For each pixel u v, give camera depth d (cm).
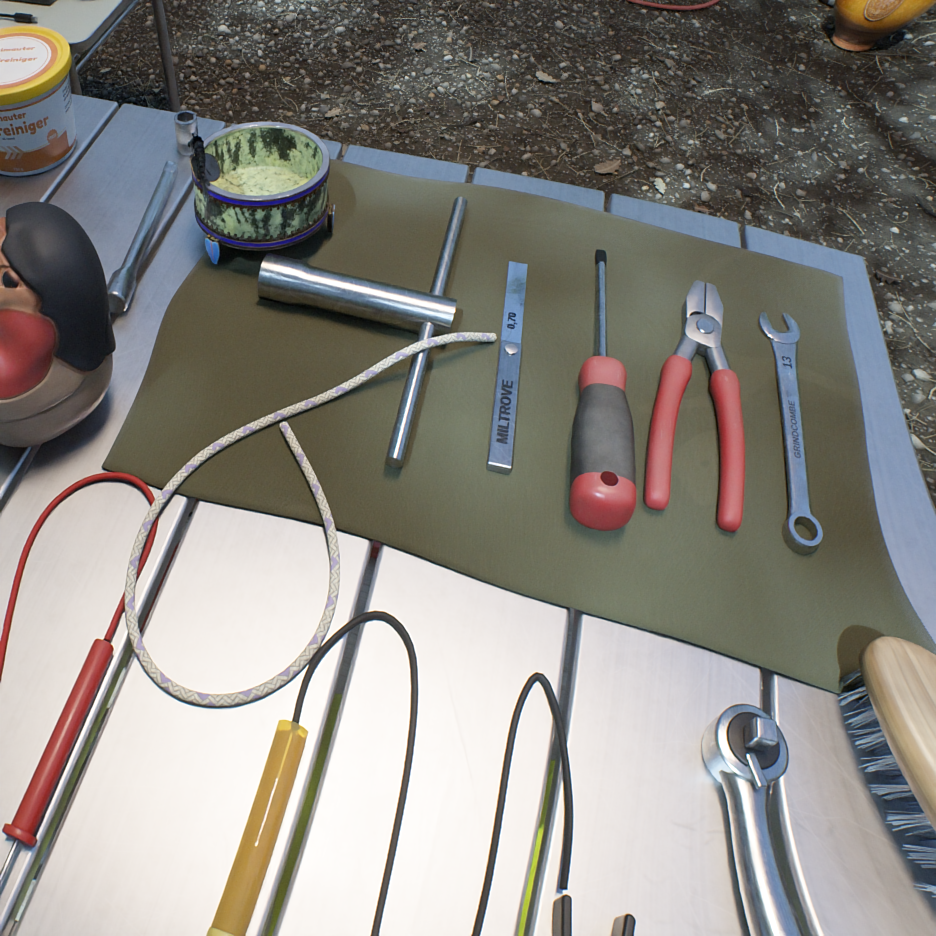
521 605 38.6
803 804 31.6
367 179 59.8
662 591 38.2
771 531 39.7
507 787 33.1
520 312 50.3
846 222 151.2
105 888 31.5
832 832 31.1
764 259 52.9
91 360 42.2
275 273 50.5
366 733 35.2
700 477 42.4
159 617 39.1
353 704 36.1
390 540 41.0
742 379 46.4
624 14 207.2
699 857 30.6
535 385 46.9
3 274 38.5
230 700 35.9
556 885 30.5
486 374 47.6
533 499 42.1
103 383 44.3
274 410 46.5
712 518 40.6
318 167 55.1
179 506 43.0
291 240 52.2
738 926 29.2
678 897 29.7
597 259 52.7
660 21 203.6
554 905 29.7
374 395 46.8
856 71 188.1
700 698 34.9
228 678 37.1
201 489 43.4
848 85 184.1
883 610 36.5
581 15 206.6
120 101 188.5
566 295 51.4
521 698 35.4
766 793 30.7
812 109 176.7
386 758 34.5
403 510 42.0
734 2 212.7
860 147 167.4
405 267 53.7
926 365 127.1
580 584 38.9
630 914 28.3
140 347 50.5
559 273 52.6
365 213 57.4
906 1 180.8
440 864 31.5
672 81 185.7
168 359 49.3
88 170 62.7
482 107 180.0
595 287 51.7
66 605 39.7
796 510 39.8
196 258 55.6
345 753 34.7
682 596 37.9
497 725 35.1
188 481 43.7
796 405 44.2
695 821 31.5
